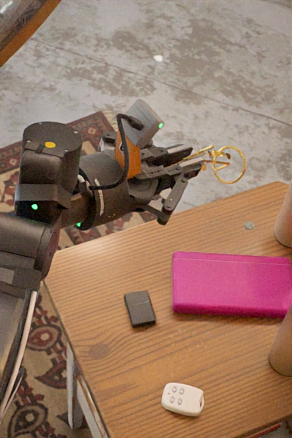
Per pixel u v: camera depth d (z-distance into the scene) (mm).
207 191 2327
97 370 1266
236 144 2431
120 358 1280
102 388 1251
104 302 1332
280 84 2581
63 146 804
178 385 1249
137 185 909
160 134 2426
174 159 976
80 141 816
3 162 2314
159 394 1253
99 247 1388
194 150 2404
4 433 1890
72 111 2446
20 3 789
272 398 1266
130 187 904
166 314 1330
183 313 1333
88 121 2423
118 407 1236
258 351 1308
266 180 2367
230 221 1441
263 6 2773
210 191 2328
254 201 1470
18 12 789
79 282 1348
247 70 2602
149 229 1417
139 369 1273
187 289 1329
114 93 2499
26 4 789
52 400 1943
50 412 1927
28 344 2016
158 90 2522
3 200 2243
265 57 2641
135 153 869
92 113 2448
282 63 2633
